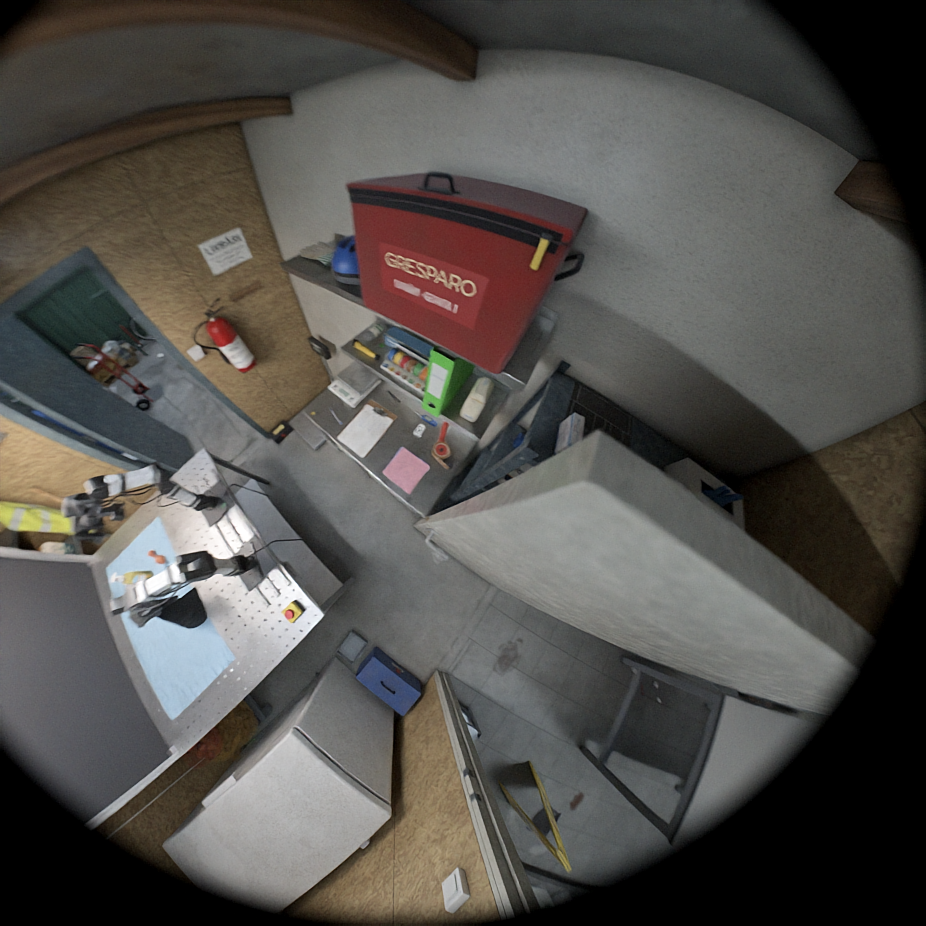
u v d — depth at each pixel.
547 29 0.142
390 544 1.657
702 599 0.085
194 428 2.197
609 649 1.054
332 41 0.217
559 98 0.245
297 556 1.398
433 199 0.287
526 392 0.826
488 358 0.439
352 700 0.836
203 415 2.301
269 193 0.956
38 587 0.375
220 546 0.898
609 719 0.730
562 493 0.129
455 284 0.373
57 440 0.650
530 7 0.109
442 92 0.339
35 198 0.285
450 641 1.235
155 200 0.640
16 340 0.561
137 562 0.774
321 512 1.787
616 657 1.005
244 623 0.712
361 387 1.409
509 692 0.985
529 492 0.174
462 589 1.453
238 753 0.622
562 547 0.184
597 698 0.850
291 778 0.350
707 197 0.199
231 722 0.658
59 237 0.414
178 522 0.935
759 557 0.063
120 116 0.227
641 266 0.352
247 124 0.679
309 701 0.688
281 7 0.083
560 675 1.008
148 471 0.633
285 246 1.223
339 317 1.397
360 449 1.256
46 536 0.635
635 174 0.258
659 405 0.489
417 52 0.195
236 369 1.500
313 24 0.116
